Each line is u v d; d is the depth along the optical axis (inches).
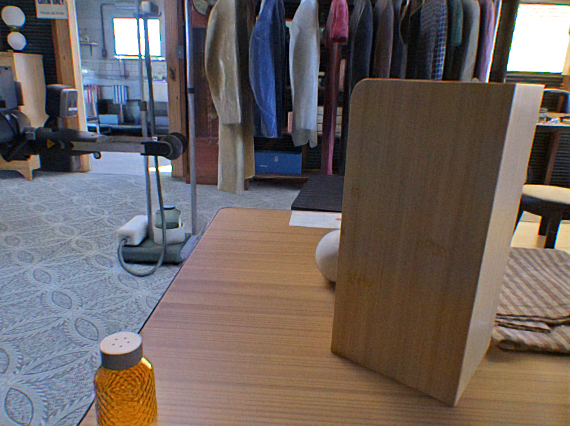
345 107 94.82
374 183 16.20
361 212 16.81
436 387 16.54
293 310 22.60
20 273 91.14
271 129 81.95
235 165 85.53
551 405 16.53
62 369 62.48
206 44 77.86
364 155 16.19
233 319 21.56
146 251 96.27
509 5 158.03
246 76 87.49
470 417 15.79
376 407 16.10
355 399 16.47
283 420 15.33
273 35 79.28
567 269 26.49
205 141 165.81
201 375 17.47
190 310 22.24
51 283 87.39
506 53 159.72
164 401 16.01
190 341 19.66
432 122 14.42
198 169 169.27
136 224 99.05
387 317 17.16
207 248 30.24
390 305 16.95
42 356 65.14
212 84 80.72
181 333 20.24
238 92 79.71
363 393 16.80
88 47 285.05
